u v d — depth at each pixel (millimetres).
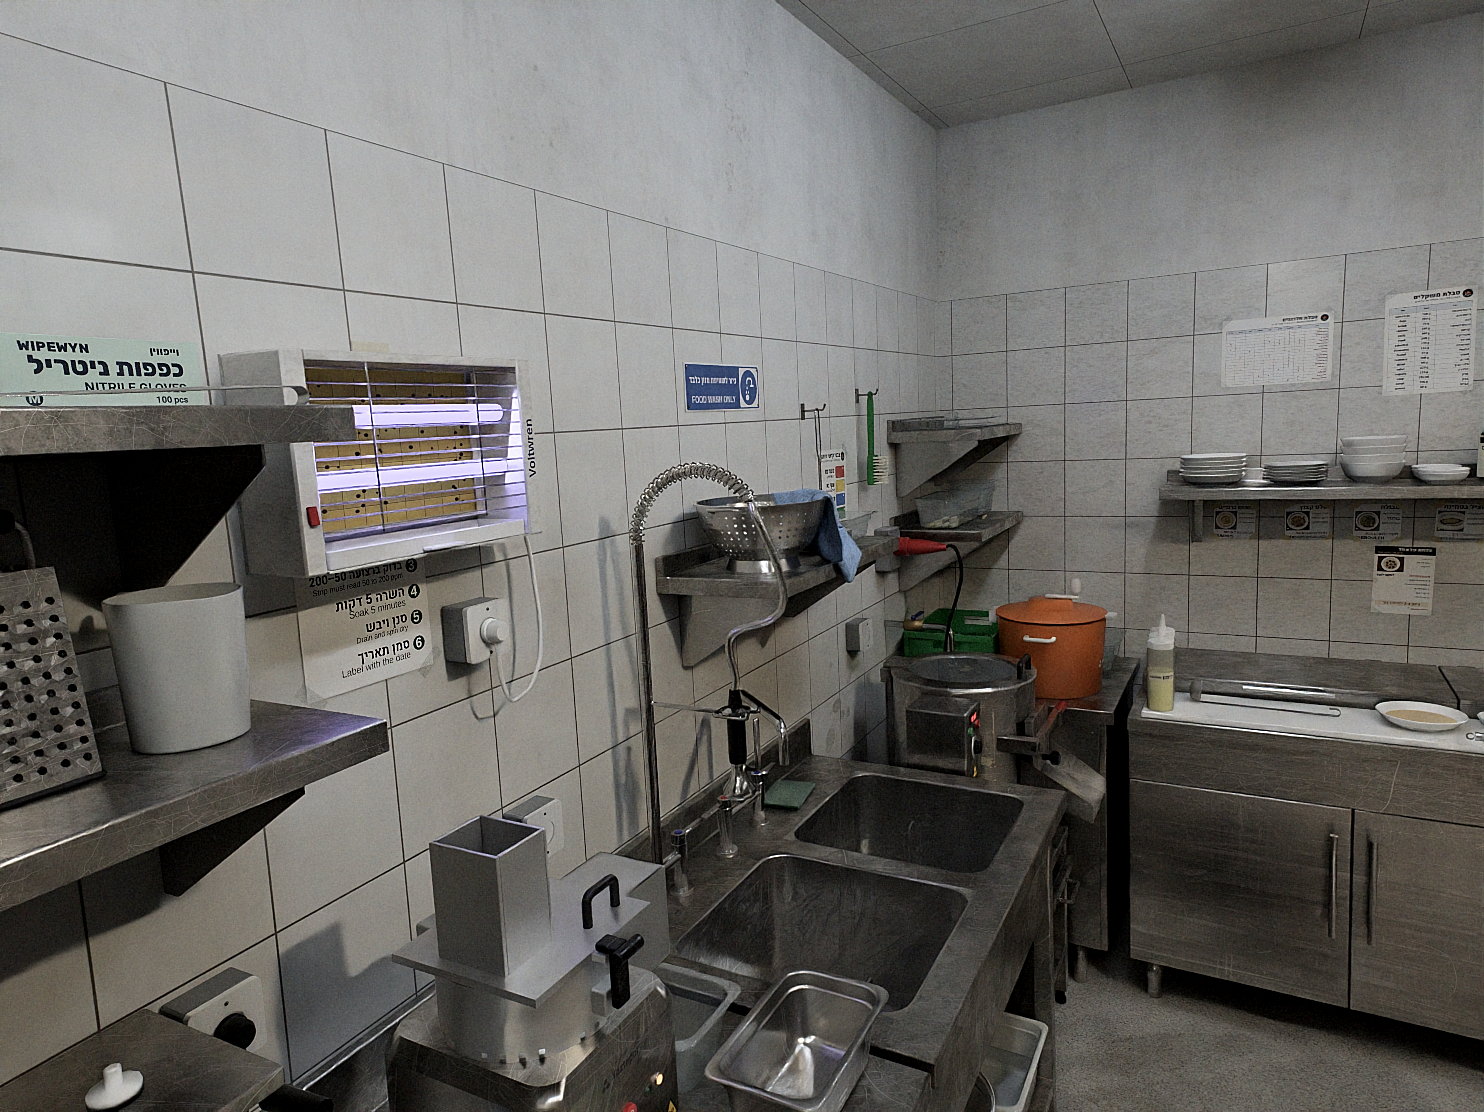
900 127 3107
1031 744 2457
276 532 1102
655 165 1877
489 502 1446
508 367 1375
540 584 1604
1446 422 2847
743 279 2203
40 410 698
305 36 1200
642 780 1886
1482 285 2765
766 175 2292
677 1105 1207
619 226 1777
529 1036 1051
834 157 2645
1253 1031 2739
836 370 2696
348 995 1288
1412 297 2843
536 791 1608
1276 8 2554
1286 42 2805
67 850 721
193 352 932
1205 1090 2522
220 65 1106
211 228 1098
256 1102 918
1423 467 2779
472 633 1393
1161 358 3181
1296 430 3028
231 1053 966
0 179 923
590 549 1721
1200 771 2674
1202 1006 2855
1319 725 2542
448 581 1422
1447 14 2692
